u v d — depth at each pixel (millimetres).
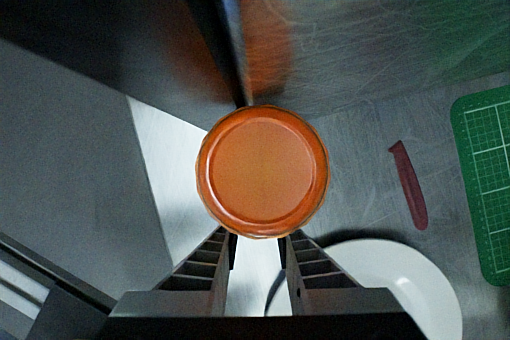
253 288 315
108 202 1216
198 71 67
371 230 312
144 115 307
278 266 314
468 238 313
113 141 1205
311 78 105
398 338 51
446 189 310
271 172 113
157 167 309
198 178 115
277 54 70
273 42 61
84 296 298
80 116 1201
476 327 317
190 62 61
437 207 311
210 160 112
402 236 312
